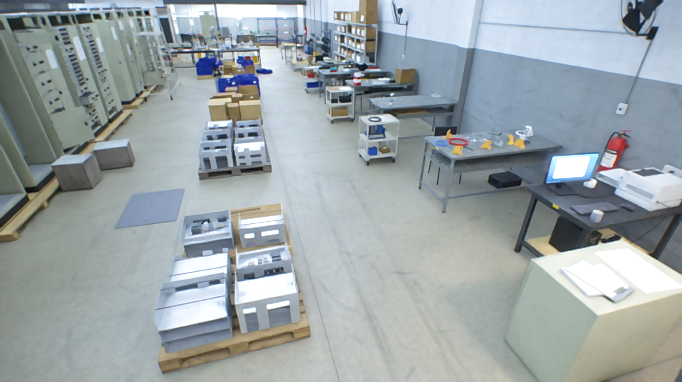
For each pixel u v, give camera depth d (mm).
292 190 5299
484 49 6124
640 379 2632
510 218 4629
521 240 3896
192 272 3053
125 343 2889
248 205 4894
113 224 4453
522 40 5276
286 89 11697
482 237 4244
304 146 6961
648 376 2654
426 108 7161
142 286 3475
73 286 3470
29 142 5317
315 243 4119
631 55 3830
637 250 2610
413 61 8715
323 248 4035
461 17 6633
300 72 14701
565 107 4710
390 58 10038
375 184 5492
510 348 2865
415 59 8602
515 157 4851
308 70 13673
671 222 3451
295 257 3888
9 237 4106
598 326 2132
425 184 5177
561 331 2338
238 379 2616
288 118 8686
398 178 5688
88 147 6528
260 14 23711
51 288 3444
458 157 4331
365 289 3454
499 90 5893
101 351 2821
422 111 6890
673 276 2359
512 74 5562
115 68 8869
